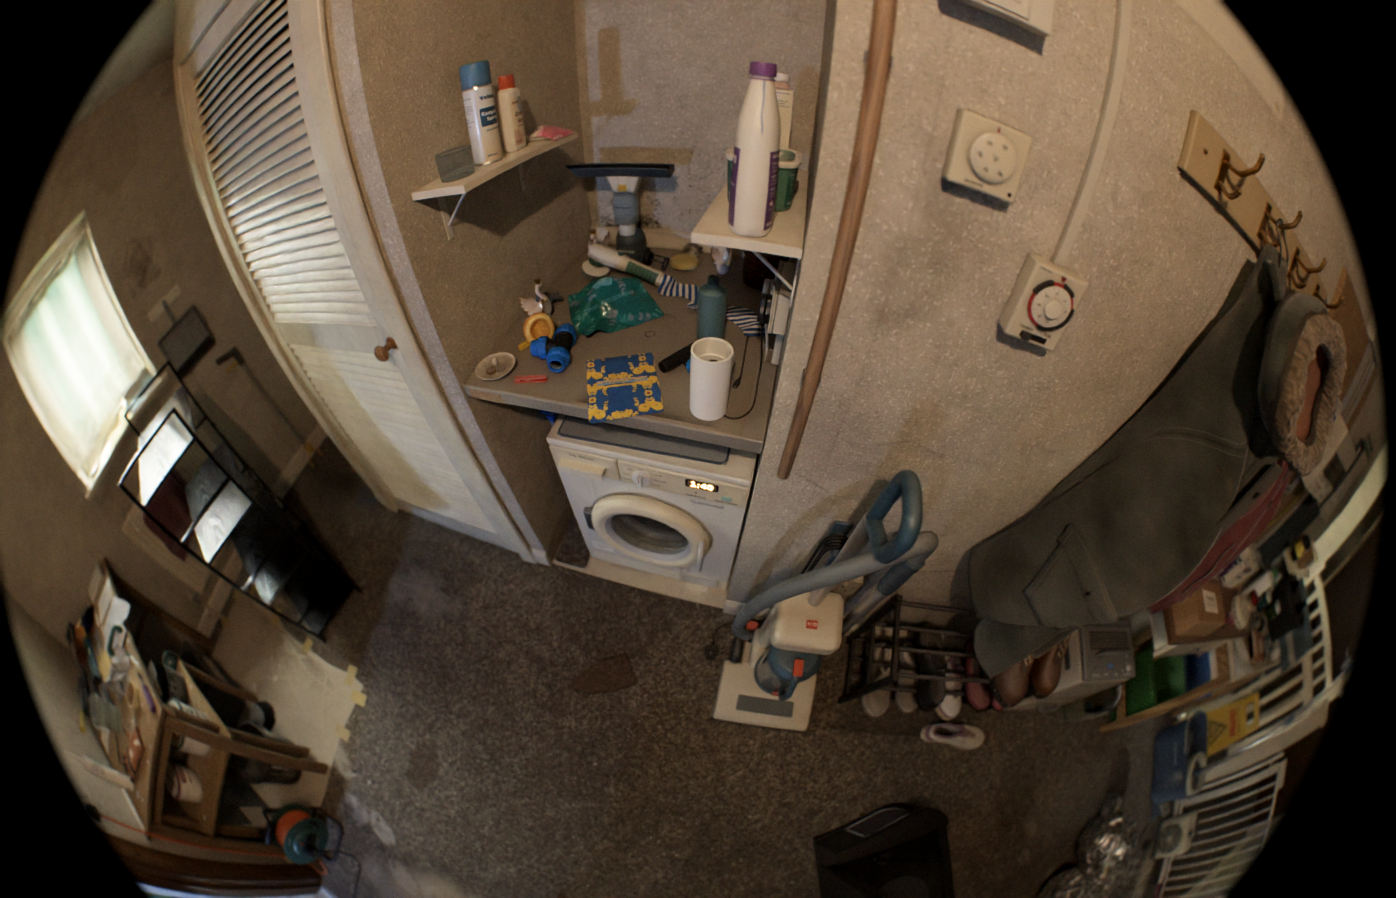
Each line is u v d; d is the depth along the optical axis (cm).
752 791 106.3
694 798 105.1
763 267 106.0
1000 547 70.1
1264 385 14.5
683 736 118.4
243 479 94.1
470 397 91.6
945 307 47.9
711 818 100.7
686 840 95.8
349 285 69.7
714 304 84.2
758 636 119.7
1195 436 29.4
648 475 103.6
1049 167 29.2
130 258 48.8
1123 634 83.1
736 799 104.7
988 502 72.6
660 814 101.4
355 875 66.3
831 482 80.4
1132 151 21.5
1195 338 31.6
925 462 69.7
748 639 124.4
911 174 37.0
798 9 64.4
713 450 101.1
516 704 122.0
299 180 49.0
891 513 83.0
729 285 112.9
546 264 109.4
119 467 62.8
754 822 99.4
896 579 70.9
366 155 46.0
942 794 98.2
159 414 71.4
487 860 84.8
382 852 77.0
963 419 60.2
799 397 63.7
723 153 101.5
